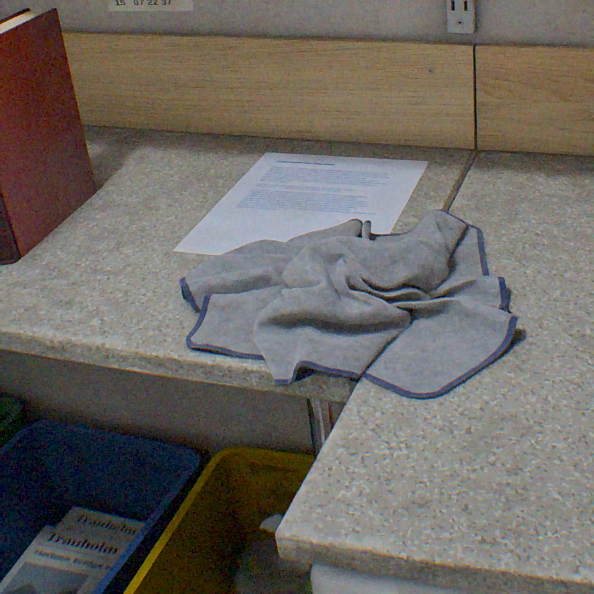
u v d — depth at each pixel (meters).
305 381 0.659
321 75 1.042
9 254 0.826
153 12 1.081
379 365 0.658
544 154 1.008
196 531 1.224
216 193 0.958
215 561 1.278
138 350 0.695
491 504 0.518
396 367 0.654
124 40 1.093
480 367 0.648
